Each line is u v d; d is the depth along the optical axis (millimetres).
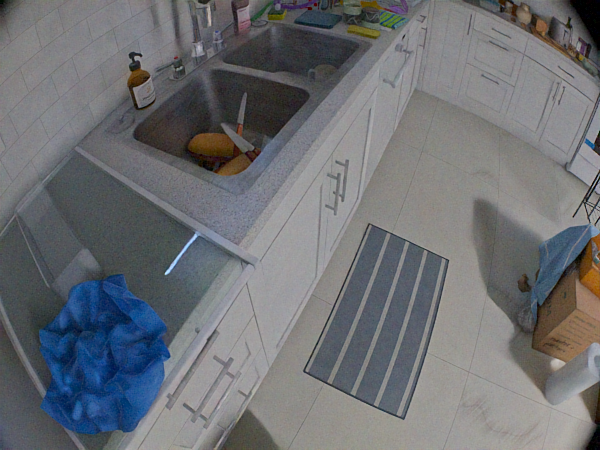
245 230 576
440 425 1127
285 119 937
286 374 1313
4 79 468
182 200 623
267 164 663
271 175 648
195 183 647
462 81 2155
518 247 1594
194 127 991
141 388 374
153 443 574
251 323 860
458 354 1297
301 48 1159
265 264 801
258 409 1231
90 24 635
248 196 620
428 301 1457
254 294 805
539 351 1227
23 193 649
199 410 639
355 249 1645
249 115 1000
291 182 668
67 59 624
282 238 842
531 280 1465
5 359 428
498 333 1325
